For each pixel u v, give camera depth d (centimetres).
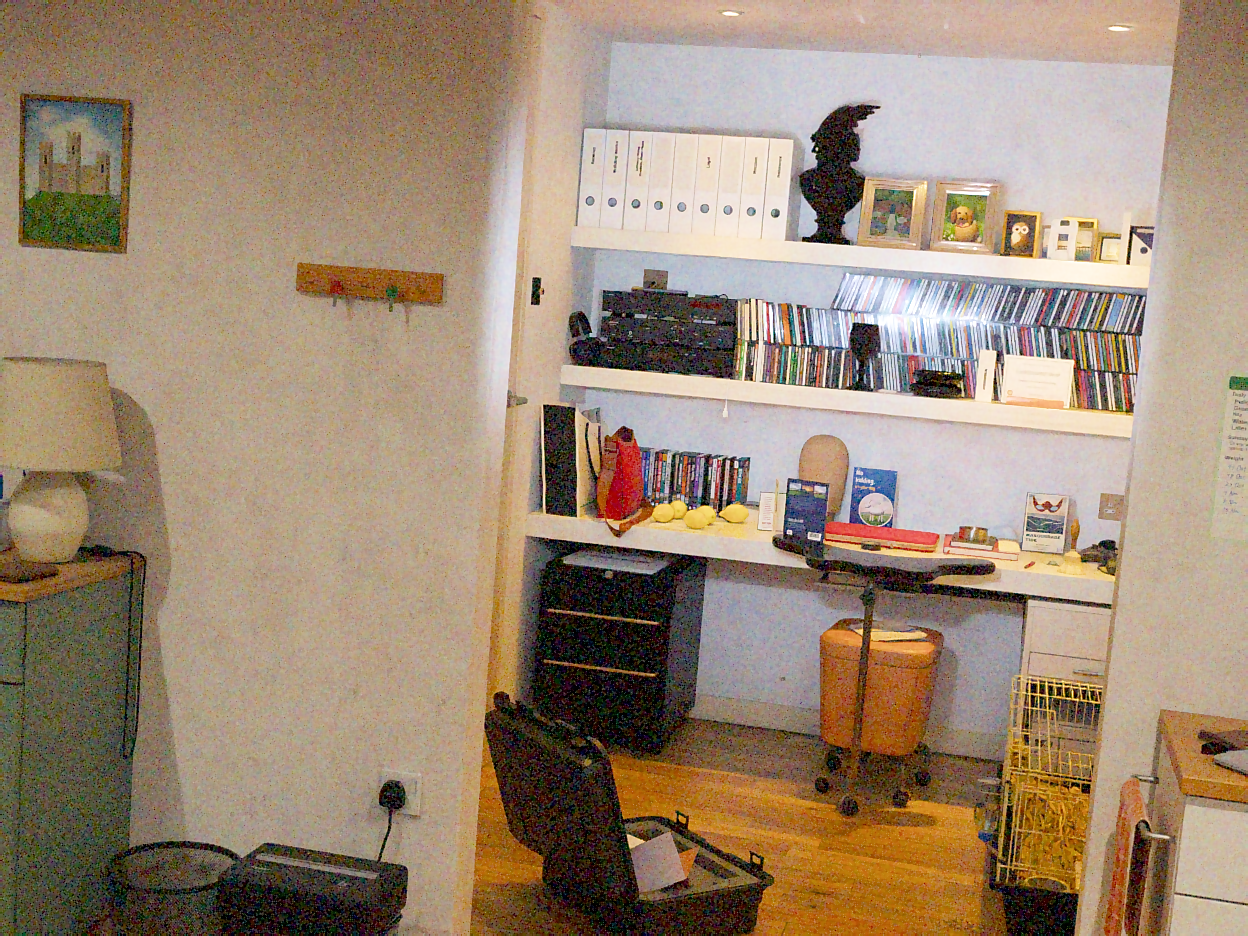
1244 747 259.0
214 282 322.8
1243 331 277.9
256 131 317.8
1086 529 530.7
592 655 514.6
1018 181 525.9
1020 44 492.7
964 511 539.5
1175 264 279.6
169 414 327.8
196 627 330.8
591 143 527.6
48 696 304.0
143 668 334.5
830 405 513.4
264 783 330.3
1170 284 280.1
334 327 317.6
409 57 309.0
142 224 325.4
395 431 316.6
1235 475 280.3
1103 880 292.0
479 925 372.8
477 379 311.6
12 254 333.0
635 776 495.2
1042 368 500.6
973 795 503.0
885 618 549.1
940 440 539.3
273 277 319.7
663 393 526.1
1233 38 274.1
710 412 557.0
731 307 519.4
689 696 552.4
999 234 528.8
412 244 312.2
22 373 306.0
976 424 536.0
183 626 331.4
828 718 486.5
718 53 545.2
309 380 319.9
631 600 509.9
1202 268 278.6
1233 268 277.4
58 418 306.0
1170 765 267.7
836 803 484.2
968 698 544.8
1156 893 268.4
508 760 379.2
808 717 557.0
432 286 310.4
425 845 323.0
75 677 312.3
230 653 329.5
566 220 522.1
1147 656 286.6
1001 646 540.7
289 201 317.5
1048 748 429.3
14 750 295.8
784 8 462.9
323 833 328.2
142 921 339.1
